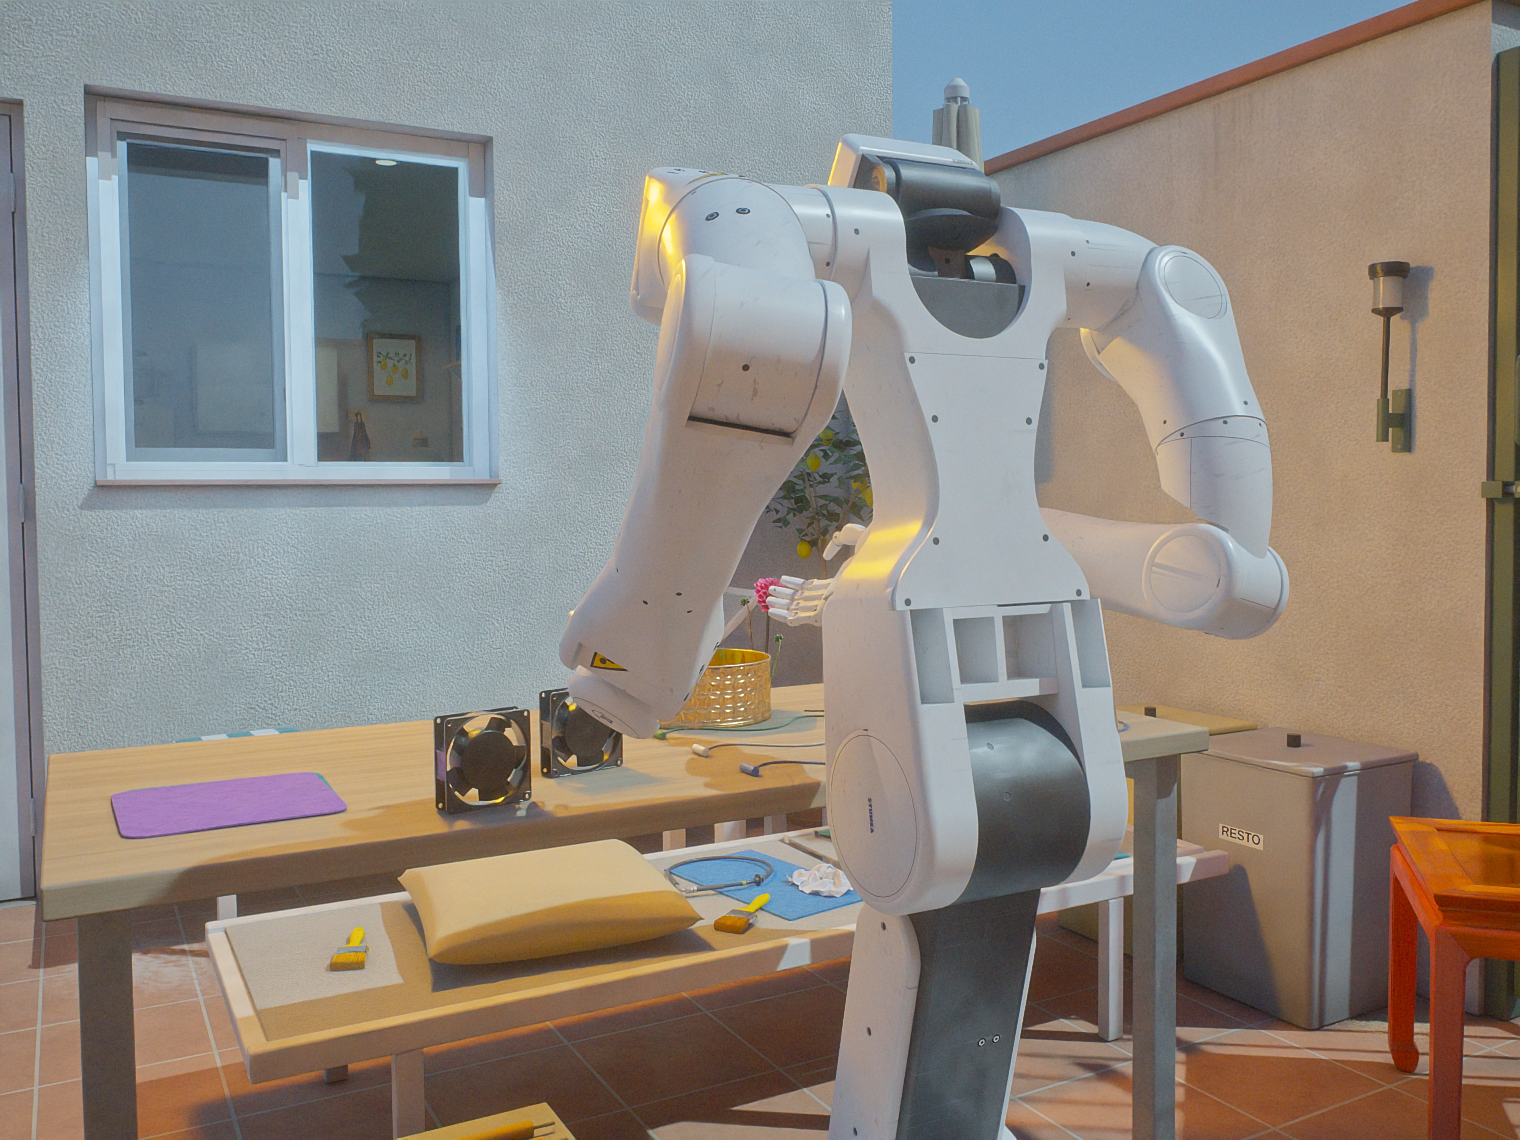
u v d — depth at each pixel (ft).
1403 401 8.594
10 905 10.835
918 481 3.298
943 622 3.156
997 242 3.571
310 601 11.900
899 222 3.259
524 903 6.515
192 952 9.689
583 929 6.542
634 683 2.938
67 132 10.817
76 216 10.870
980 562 3.278
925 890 3.081
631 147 13.311
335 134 12.167
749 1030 8.186
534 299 12.856
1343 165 8.965
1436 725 8.471
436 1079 7.531
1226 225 9.879
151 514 11.225
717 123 13.785
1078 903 7.779
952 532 3.246
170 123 11.409
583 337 13.121
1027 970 3.523
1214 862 8.348
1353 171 8.897
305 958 6.658
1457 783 8.353
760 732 5.285
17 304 10.821
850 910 7.354
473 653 12.667
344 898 10.979
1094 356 3.832
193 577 11.406
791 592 5.025
